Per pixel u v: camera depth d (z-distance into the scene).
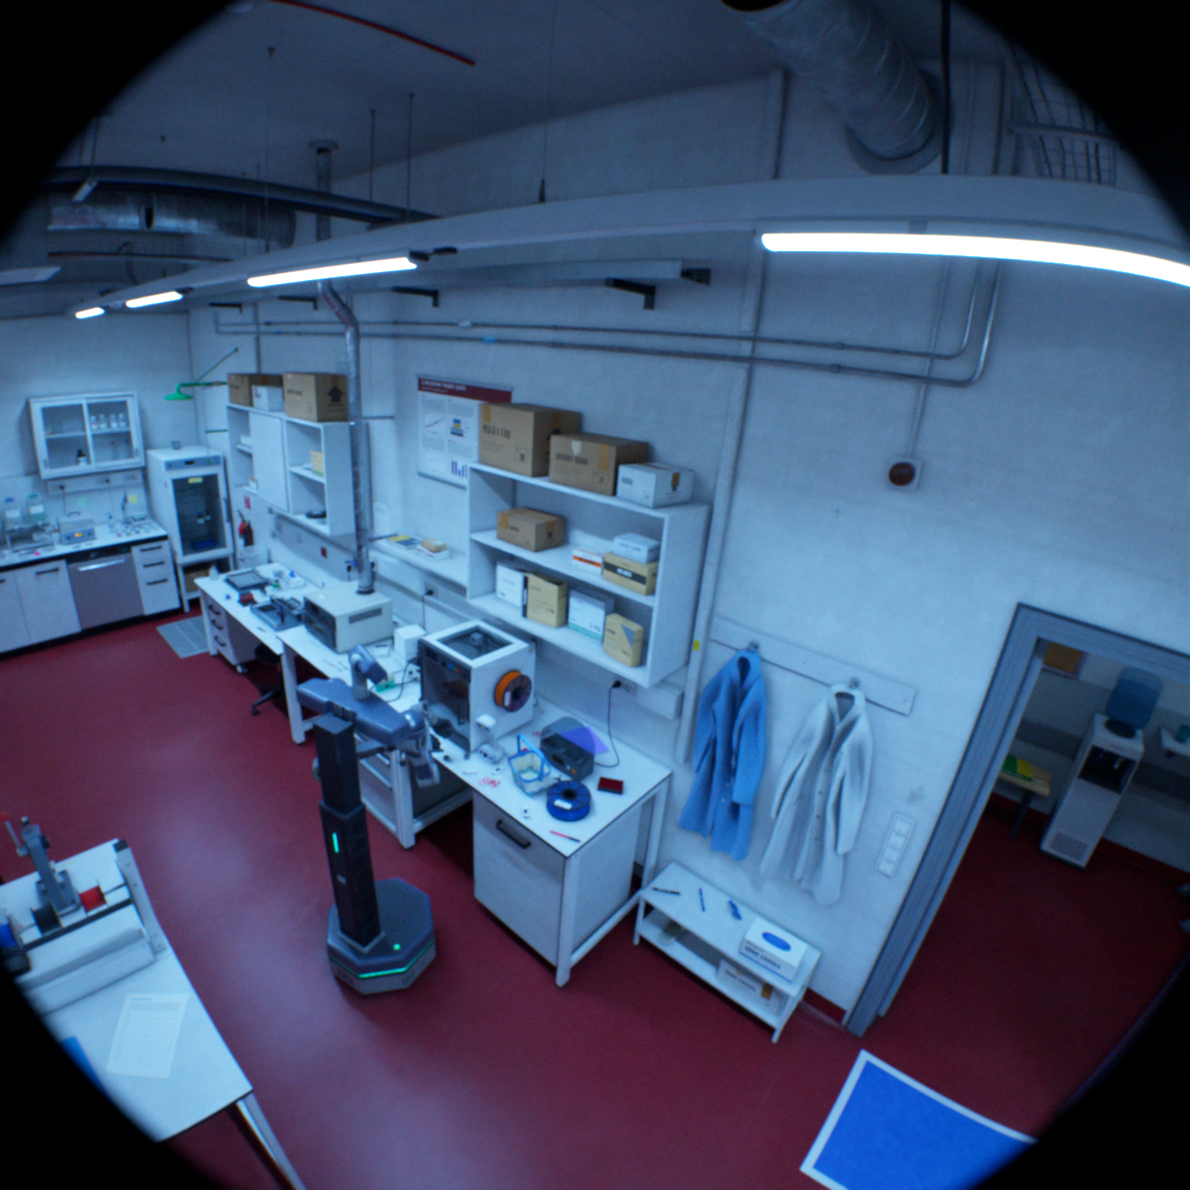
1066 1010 2.663
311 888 3.165
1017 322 1.659
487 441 2.840
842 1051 2.535
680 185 2.234
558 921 2.663
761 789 2.668
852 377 2.019
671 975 2.887
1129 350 1.485
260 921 2.922
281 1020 2.457
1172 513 1.508
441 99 2.348
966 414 1.818
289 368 4.623
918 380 1.854
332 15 1.596
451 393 3.396
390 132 2.771
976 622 1.943
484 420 2.820
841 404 2.066
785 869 2.643
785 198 0.893
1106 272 1.469
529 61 1.970
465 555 3.673
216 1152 1.862
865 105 1.402
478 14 1.638
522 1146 2.105
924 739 2.145
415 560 3.529
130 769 3.832
